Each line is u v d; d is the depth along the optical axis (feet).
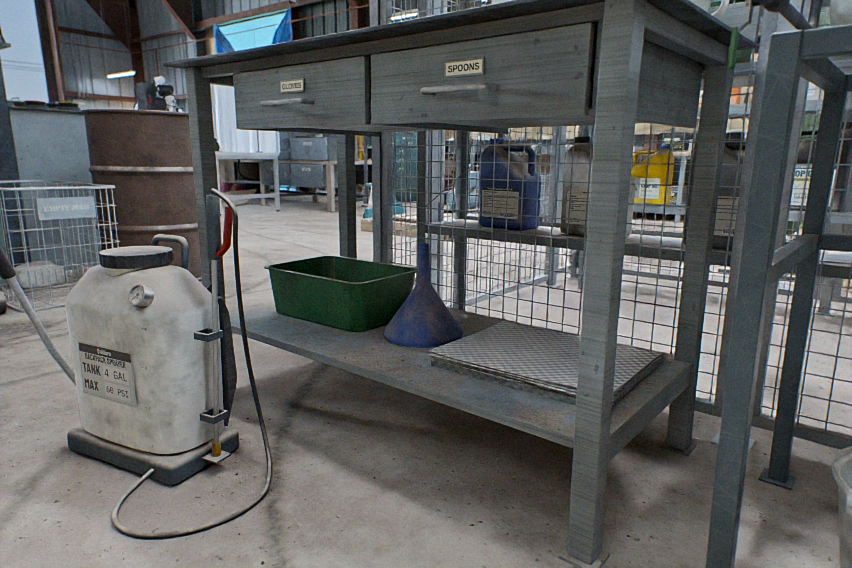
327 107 4.014
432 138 7.221
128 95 47.458
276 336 4.934
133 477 4.133
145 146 9.577
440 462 4.339
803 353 3.922
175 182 9.914
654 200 9.250
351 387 5.728
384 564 3.263
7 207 10.479
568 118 3.683
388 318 5.285
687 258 4.279
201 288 4.143
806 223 3.791
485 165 6.203
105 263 4.019
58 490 3.984
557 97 2.947
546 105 2.991
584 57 2.830
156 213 9.828
